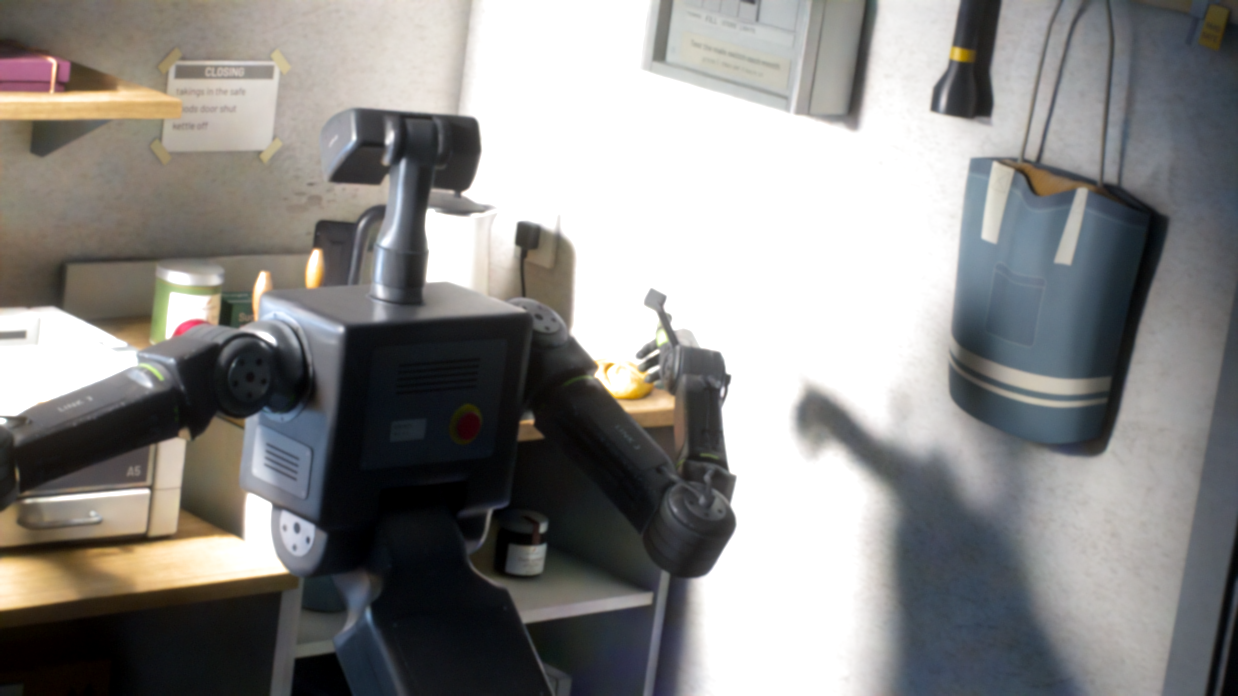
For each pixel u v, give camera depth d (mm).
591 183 4485
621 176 4436
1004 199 3829
